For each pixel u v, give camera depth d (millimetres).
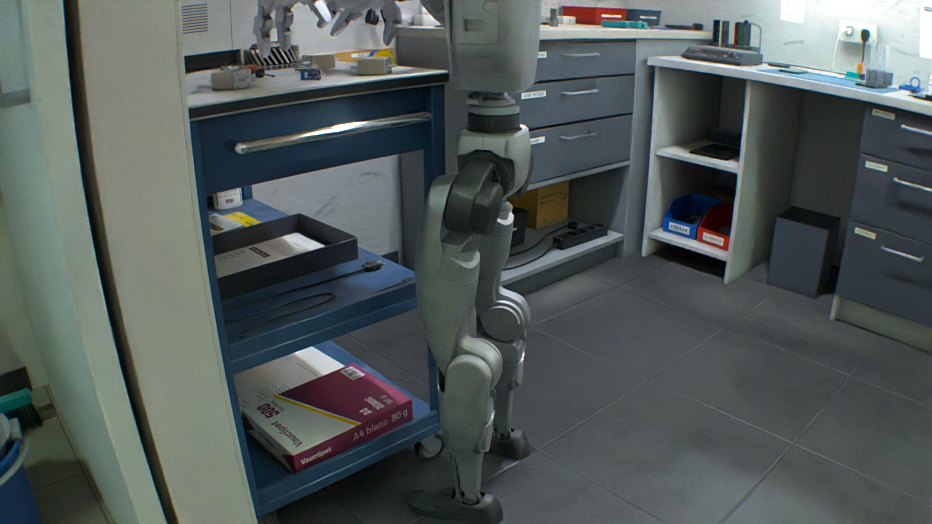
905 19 2084
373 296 1235
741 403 1705
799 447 1509
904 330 1956
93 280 730
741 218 2364
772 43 2550
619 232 2658
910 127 1742
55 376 1375
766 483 1397
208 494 983
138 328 838
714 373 1853
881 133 1822
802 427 1584
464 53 1041
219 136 966
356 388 1479
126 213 786
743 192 2317
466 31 1025
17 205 1123
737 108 2741
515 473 1480
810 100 2474
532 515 1350
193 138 919
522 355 1474
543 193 2664
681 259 2668
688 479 1433
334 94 1049
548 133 2171
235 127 979
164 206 818
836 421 1595
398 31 2238
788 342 2006
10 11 733
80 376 879
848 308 2105
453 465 1300
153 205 808
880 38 2188
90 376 771
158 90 767
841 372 1820
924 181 1751
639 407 1711
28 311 1683
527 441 1534
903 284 1884
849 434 1537
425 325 1184
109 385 777
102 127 733
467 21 1025
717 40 2606
